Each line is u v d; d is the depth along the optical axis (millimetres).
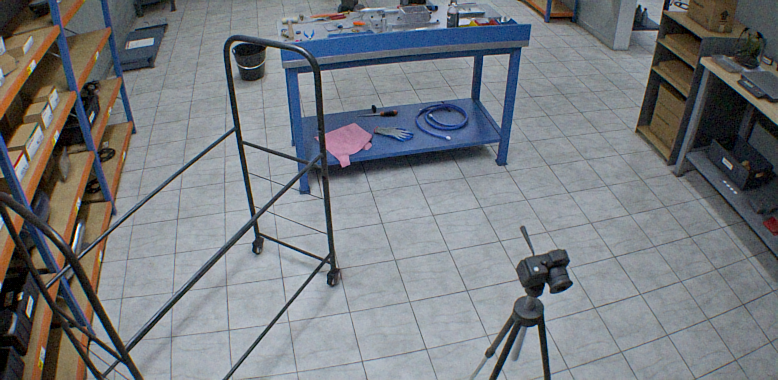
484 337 2546
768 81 2792
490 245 3048
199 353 2421
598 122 4126
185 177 3507
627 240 3071
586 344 2492
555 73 4781
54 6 2331
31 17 2560
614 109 4301
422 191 3424
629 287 2777
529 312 1510
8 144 2058
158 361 2361
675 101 3576
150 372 2306
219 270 2859
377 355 2462
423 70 4746
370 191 3418
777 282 2736
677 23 3494
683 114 3418
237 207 3276
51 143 2244
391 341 2528
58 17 2377
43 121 2288
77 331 2309
